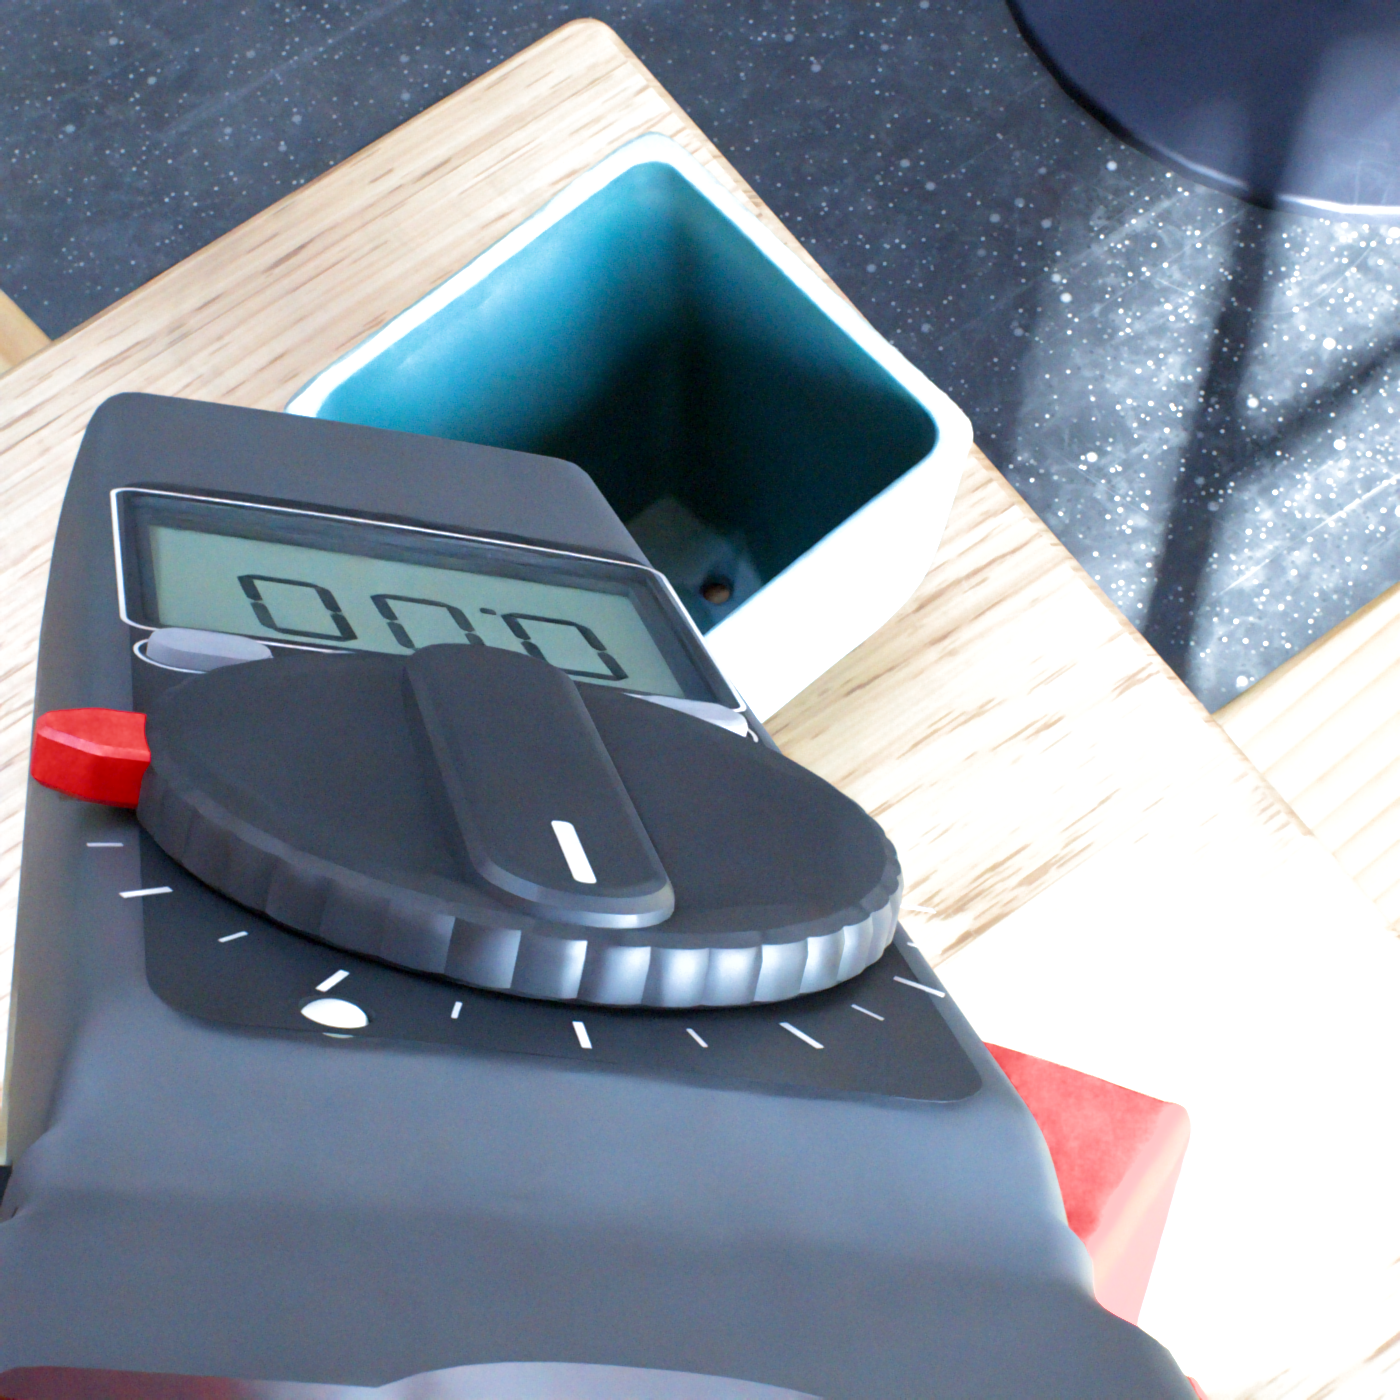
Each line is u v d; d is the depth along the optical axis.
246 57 1.608
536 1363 0.154
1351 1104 0.575
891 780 0.608
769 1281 0.168
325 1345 0.152
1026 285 1.519
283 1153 0.167
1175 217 1.529
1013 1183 0.179
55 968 0.184
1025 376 1.497
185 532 0.265
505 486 0.294
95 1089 0.167
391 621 0.253
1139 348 1.500
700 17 1.599
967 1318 0.169
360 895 0.179
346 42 1.608
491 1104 0.172
